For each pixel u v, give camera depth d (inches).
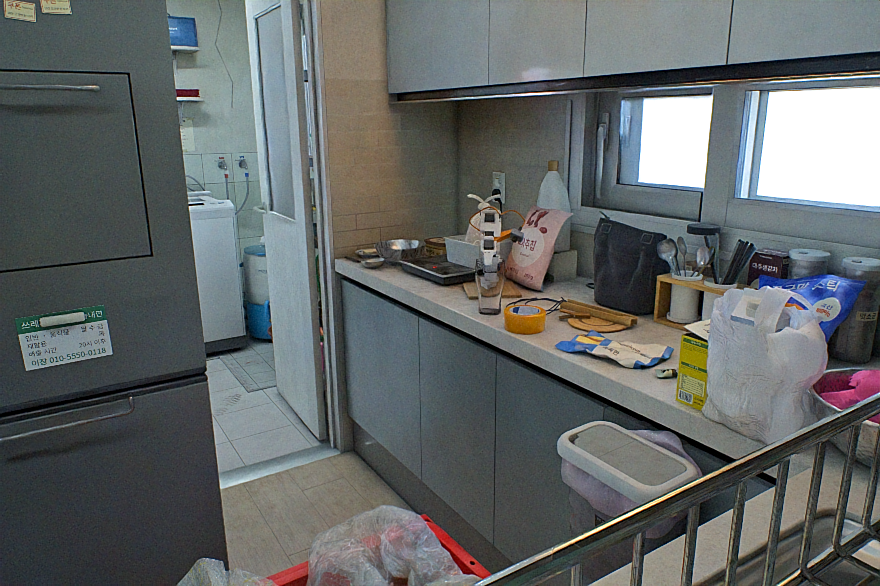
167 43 48.25
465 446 76.19
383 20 96.77
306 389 115.07
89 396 51.34
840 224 59.04
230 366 148.27
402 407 89.25
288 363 123.30
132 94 47.75
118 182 48.49
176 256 51.90
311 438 114.54
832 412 39.05
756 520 34.10
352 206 100.61
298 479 101.43
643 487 44.08
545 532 65.15
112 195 48.46
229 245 151.20
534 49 70.18
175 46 152.52
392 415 92.46
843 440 38.96
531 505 66.53
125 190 48.86
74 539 52.36
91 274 48.85
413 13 89.97
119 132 47.81
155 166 49.63
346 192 99.55
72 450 50.82
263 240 168.88
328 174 97.37
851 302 52.45
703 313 63.29
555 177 83.41
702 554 31.49
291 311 116.46
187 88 163.77
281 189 113.67
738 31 50.25
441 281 82.52
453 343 75.05
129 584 55.65
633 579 6.70
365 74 97.07
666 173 77.16
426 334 80.29
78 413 50.47
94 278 49.02
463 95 85.48
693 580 29.72
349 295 99.45
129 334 51.25
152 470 54.59
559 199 83.00
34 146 45.16
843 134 61.90
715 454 48.22
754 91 66.43
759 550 32.12
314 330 107.62
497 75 76.25
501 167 99.37
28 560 50.82
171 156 50.09
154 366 52.83
